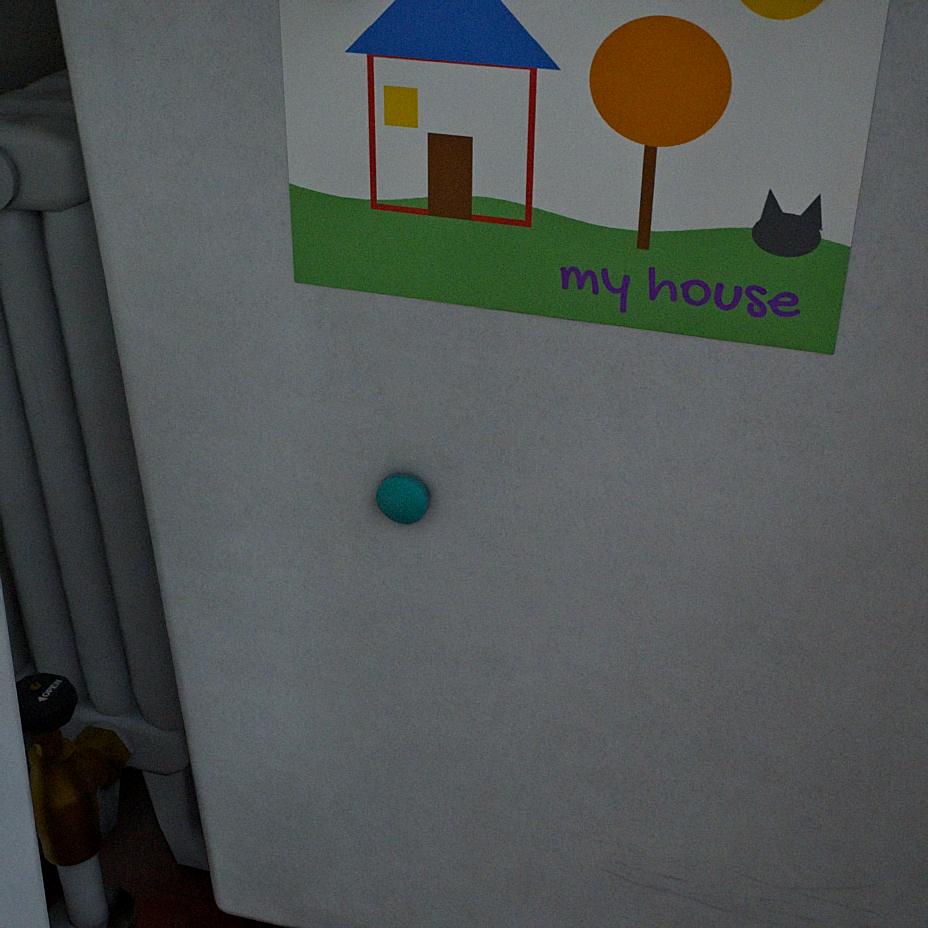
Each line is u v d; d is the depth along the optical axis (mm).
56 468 1051
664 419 715
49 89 1044
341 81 683
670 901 874
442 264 713
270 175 721
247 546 847
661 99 637
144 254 770
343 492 804
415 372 750
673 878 864
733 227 655
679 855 854
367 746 895
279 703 903
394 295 731
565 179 670
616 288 689
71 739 1192
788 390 685
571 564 777
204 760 952
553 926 919
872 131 614
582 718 827
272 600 862
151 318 789
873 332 658
